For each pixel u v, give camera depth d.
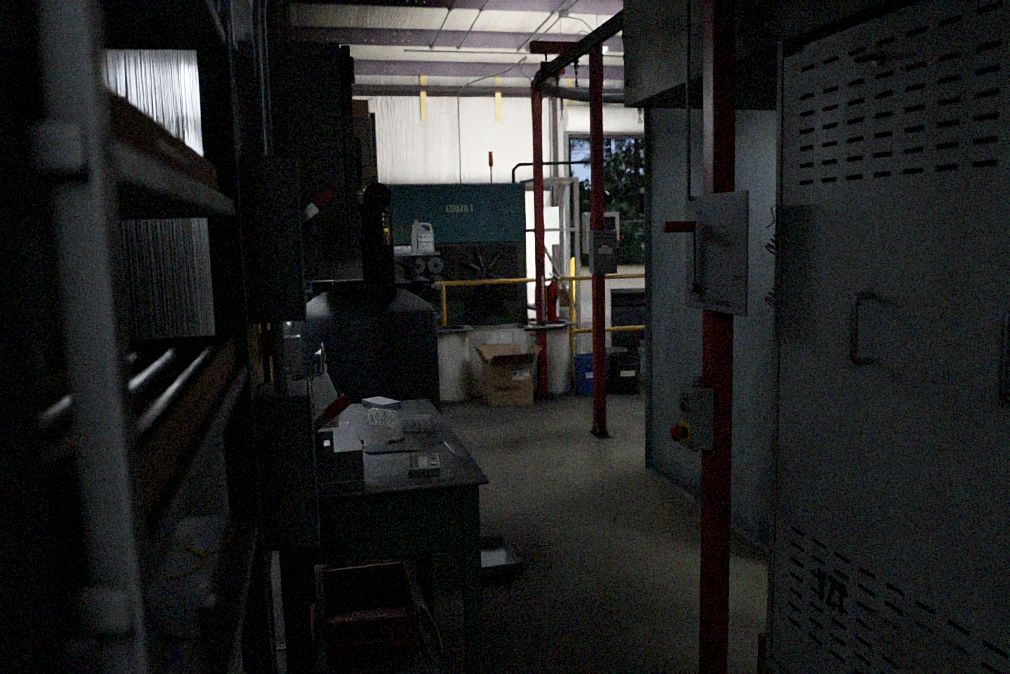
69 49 0.434
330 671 2.404
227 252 1.321
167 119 2.032
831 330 1.550
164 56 2.041
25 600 0.380
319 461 1.881
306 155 1.845
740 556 3.656
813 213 1.583
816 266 1.585
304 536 1.536
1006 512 1.162
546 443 5.724
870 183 1.414
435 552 3.618
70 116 0.438
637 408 6.761
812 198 1.584
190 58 2.497
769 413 3.681
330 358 3.154
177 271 2.053
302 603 1.926
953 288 1.241
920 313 1.314
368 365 3.146
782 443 1.739
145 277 1.651
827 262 1.549
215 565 1.167
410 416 2.501
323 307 3.204
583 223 8.914
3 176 0.384
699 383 1.907
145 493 0.587
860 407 1.478
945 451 1.276
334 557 1.937
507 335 7.548
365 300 3.202
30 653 0.381
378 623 2.455
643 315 8.442
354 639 2.443
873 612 1.467
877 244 1.407
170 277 1.946
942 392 1.276
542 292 7.023
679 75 2.157
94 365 0.458
